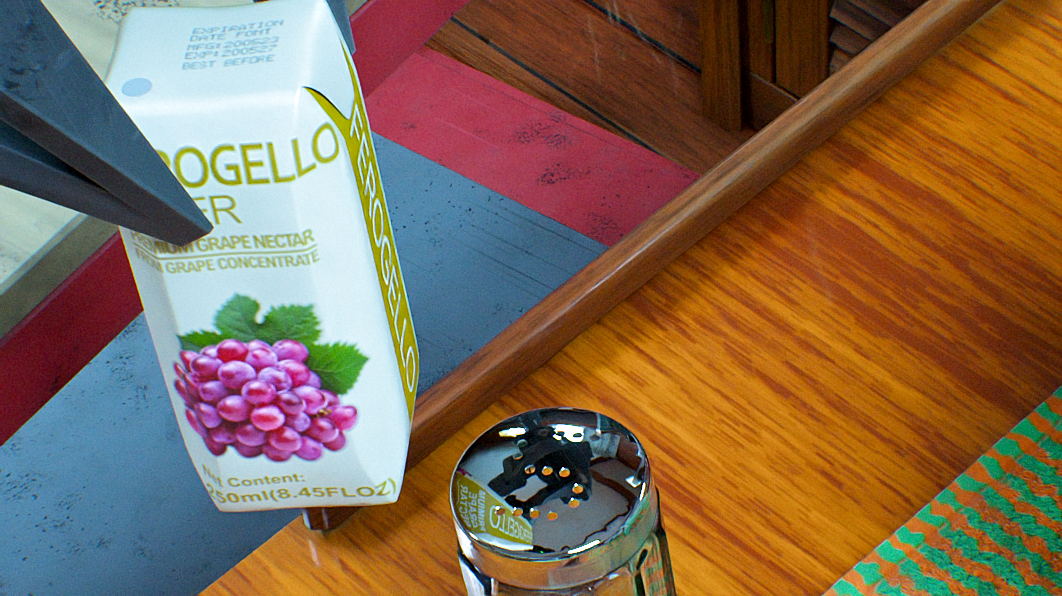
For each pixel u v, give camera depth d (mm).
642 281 675
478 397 648
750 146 689
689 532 629
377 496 523
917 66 721
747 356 663
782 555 622
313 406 505
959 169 700
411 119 1564
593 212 1504
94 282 713
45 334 705
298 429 509
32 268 685
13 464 1285
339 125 475
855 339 664
